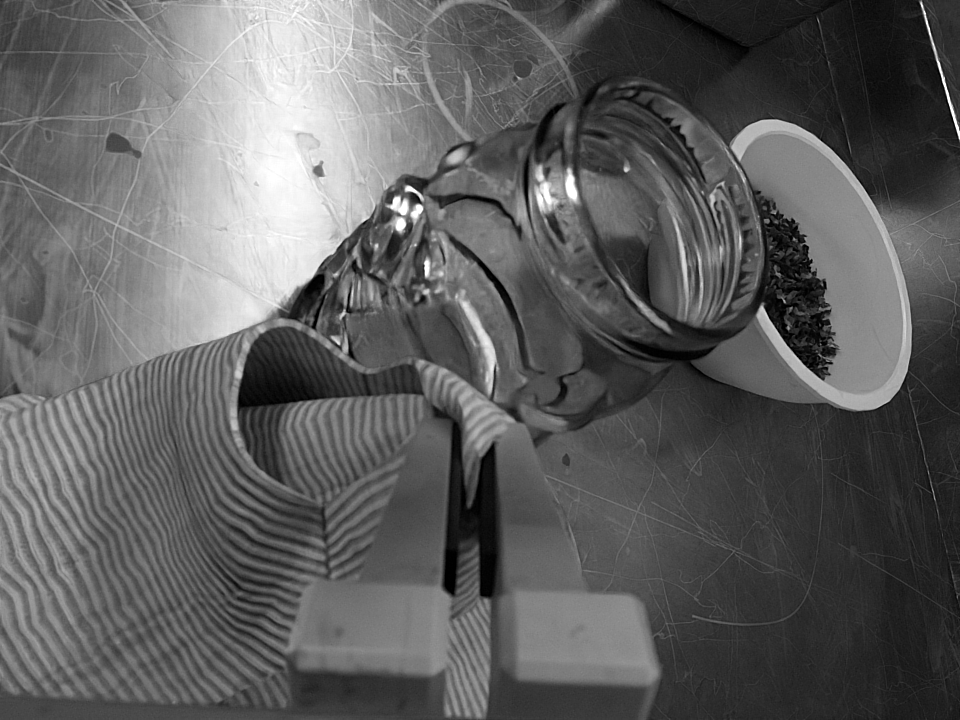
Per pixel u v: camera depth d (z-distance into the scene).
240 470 0.133
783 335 0.306
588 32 0.335
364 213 0.242
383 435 0.144
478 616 0.201
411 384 0.151
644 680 0.073
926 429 0.401
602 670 0.073
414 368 0.144
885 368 0.296
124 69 0.209
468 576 0.137
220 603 0.145
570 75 0.320
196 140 0.216
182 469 0.144
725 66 0.395
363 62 0.258
